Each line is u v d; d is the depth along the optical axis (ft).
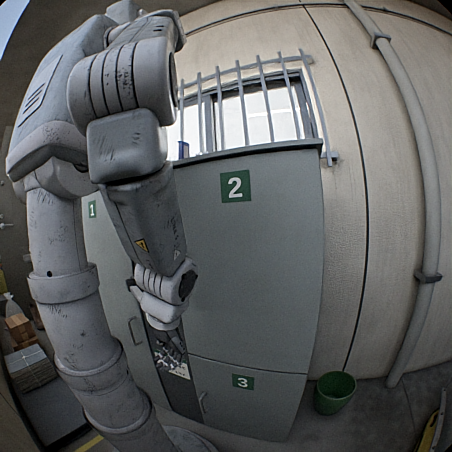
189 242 1.415
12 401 0.728
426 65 1.040
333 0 1.403
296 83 2.366
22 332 2.131
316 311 1.094
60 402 1.432
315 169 1.030
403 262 1.855
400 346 1.820
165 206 0.514
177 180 1.408
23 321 2.282
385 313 1.980
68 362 0.581
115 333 2.066
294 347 1.166
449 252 1.453
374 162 1.933
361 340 2.138
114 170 0.371
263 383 1.286
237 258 1.279
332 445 1.051
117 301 1.911
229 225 1.279
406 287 1.832
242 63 2.470
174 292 0.643
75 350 0.599
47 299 0.549
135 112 0.346
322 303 2.392
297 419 1.713
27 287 3.923
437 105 1.205
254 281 1.246
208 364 1.481
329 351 2.359
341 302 2.275
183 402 1.753
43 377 1.685
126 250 0.585
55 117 0.442
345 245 2.218
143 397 0.940
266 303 1.226
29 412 0.858
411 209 1.756
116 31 0.526
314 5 1.635
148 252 0.523
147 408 0.843
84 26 0.413
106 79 0.280
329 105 2.069
